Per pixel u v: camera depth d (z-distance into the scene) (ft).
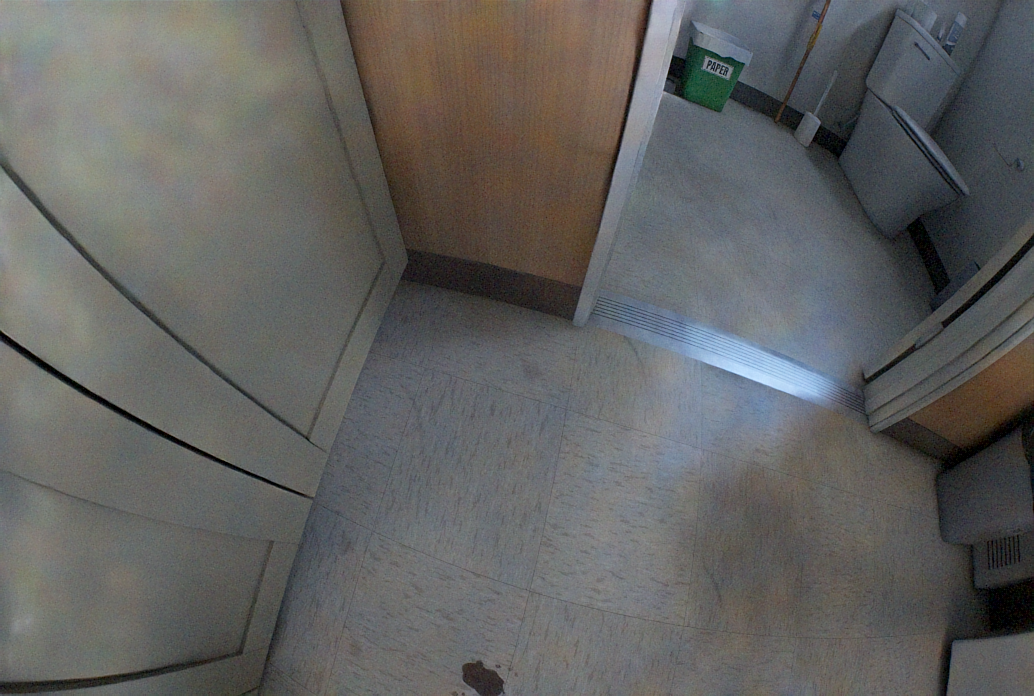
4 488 0.285
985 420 0.848
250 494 1.169
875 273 2.414
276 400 1.288
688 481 1.838
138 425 0.657
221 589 1.051
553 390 2.134
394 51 1.135
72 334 0.438
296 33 0.825
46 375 0.383
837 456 1.741
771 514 1.681
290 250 1.179
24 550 0.321
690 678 1.393
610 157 1.282
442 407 2.139
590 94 1.086
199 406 0.873
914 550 1.289
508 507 1.880
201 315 0.844
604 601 1.634
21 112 0.193
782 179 3.028
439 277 2.399
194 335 0.832
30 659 0.270
